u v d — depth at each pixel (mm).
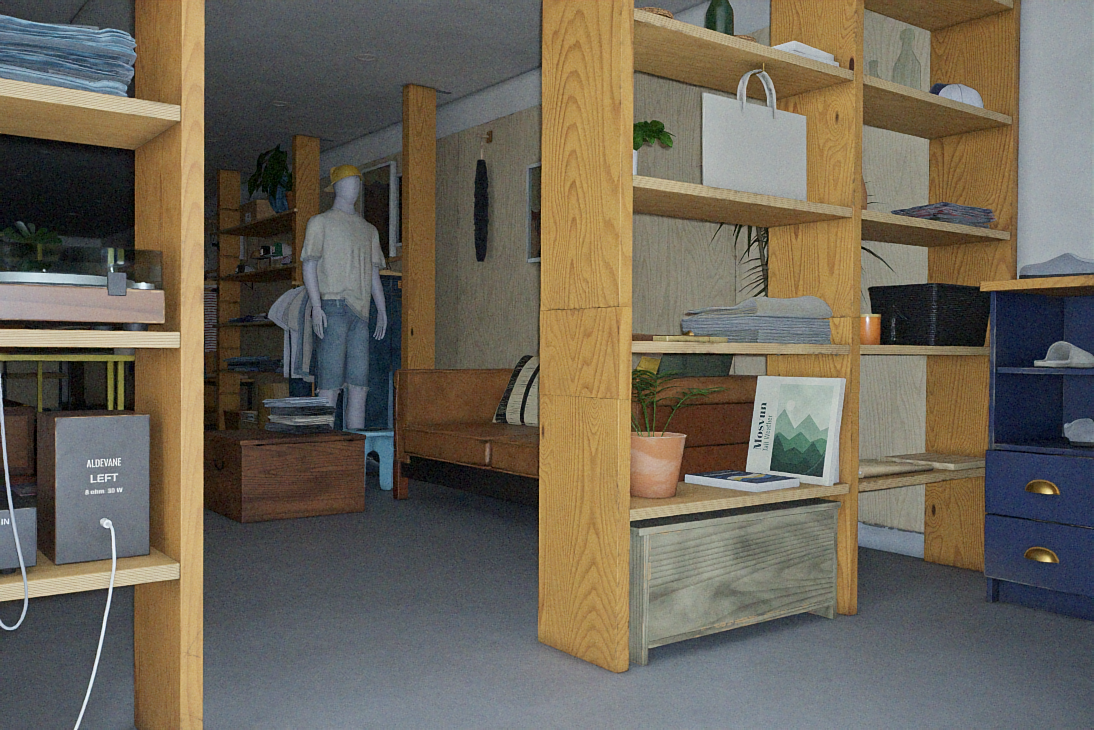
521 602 3009
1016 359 3109
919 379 3733
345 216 5931
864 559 3680
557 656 2475
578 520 2461
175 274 1754
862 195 3062
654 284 4920
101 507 1748
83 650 2496
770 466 2996
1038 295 3185
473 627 2731
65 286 1624
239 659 2433
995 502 3012
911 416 3761
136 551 1784
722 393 3770
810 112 2987
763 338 2667
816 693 2218
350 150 7766
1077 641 2638
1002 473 2994
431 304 6194
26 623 2739
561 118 2514
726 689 2240
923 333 3229
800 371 3020
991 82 3449
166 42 1797
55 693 2182
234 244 9062
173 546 1769
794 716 2075
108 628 2696
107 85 1703
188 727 1746
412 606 2952
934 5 3359
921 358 3726
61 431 1707
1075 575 2820
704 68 2752
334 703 2133
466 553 3738
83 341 1637
